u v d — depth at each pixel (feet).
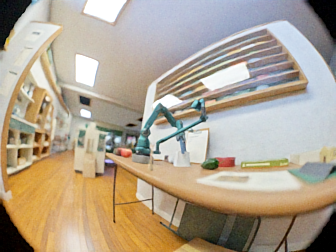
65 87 7.316
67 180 3.763
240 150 2.027
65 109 11.267
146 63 6.485
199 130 2.984
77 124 19.512
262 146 1.654
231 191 0.539
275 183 0.442
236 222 1.350
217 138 2.550
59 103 8.789
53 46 2.751
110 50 4.999
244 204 0.358
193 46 4.894
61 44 3.026
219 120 2.617
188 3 2.372
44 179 2.296
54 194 1.901
